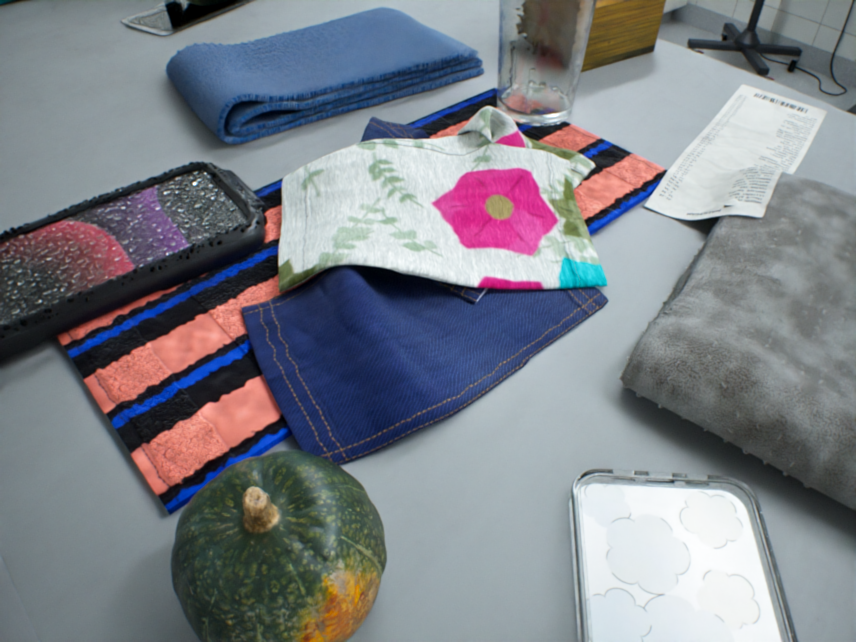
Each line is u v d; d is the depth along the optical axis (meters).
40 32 0.607
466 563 0.238
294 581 0.184
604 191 0.407
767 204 0.372
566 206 0.384
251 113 0.439
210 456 0.264
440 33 0.556
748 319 0.301
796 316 0.305
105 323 0.317
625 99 0.509
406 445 0.275
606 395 0.296
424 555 0.240
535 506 0.256
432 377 0.290
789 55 2.626
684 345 0.281
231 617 0.182
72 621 0.217
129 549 0.238
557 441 0.278
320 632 0.188
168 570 0.233
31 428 0.276
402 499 0.257
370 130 0.424
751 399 0.260
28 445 0.269
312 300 0.317
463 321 0.319
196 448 0.266
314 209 0.369
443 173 0.386
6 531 0.240
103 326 0.315
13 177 0.419
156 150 0.443
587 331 0.325
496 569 0.237
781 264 0.332
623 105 0.502
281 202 0.392
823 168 0.444
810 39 2.683
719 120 0.488
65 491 0.254
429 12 0.639
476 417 0.286
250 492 0.193
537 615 0.225
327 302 0.310
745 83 0.540
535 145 0.437
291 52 0.513
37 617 0.218
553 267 0.345
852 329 0.299
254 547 0.190
